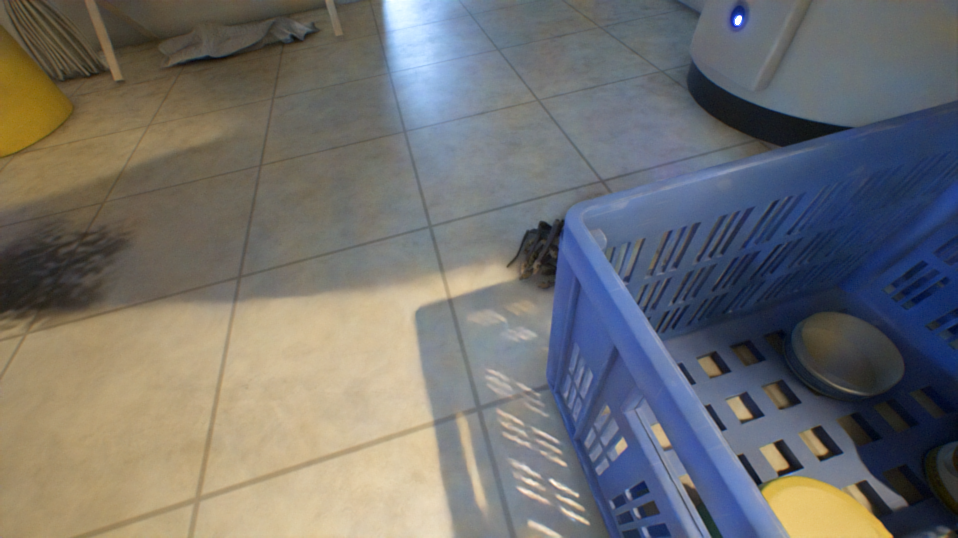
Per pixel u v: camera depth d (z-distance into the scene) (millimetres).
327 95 905
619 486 268
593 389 245
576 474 354
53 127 917
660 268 301
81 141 871
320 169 711
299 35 1156
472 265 528
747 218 266
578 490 346
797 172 240
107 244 629
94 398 451
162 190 715
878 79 500
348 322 486
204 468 388
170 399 441
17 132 855
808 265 368
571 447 369
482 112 789
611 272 183
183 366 467
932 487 310
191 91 993
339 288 523
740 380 384
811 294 436
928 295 411
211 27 1100
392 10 1263
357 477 370
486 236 561
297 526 348
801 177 245
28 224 685
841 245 359
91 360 485
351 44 1101
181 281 560
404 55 1015
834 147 230
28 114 868
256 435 405
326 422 407
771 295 404
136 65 1154
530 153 682
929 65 471
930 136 252
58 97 947
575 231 202
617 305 171
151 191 716
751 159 226
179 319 515
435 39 1067
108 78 1107
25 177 792
